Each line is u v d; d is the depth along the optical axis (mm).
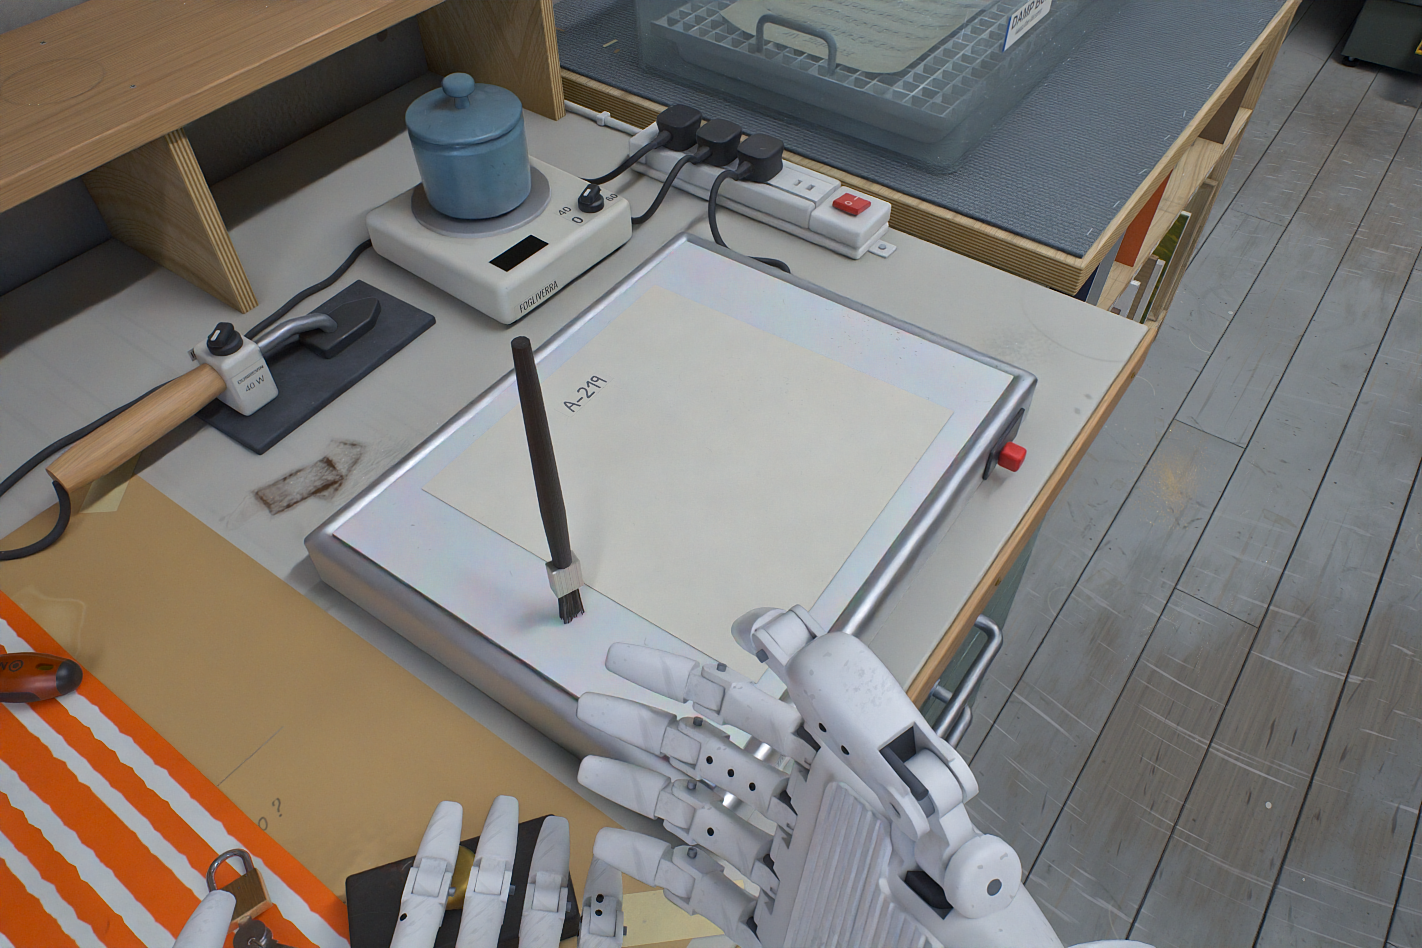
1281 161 2594
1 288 810
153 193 742
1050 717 1539
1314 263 2303
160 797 519
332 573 586
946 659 597
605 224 796
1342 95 2823
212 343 656
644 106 1001
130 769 530
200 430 699
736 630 274
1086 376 731
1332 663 1601
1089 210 866
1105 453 1908
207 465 677
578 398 657
